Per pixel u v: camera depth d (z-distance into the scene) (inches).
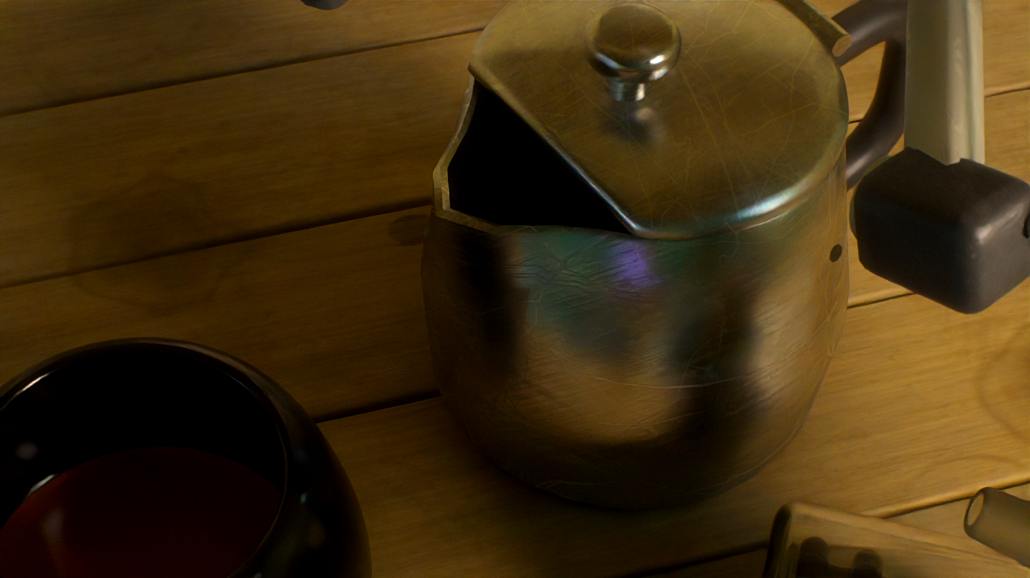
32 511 20.48
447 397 21.58
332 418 22.08
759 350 19.51
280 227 23.83
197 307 22.93
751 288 18.88
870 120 22.78
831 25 19.92
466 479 21.48
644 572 20.85
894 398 22.38
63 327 22.67
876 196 8.95
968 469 21.77
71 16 26.10
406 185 24.29
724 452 20.40
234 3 26.36
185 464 20.94
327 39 25.96
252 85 25.35
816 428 22.07
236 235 23.72
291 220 23.86
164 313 22.86
